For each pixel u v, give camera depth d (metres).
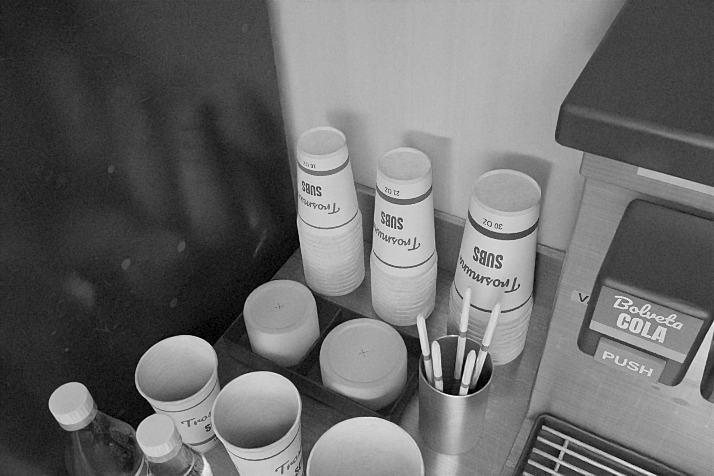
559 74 0.725
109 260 0.726
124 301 0.769
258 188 0.940
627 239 0.460
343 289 0.967
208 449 0.806
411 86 0.837
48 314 0.674
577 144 0.381
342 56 0.863
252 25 0.810
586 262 0.607
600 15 0.662
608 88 0.378
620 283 0.434
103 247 0.711
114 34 0.632
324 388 0.818
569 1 0.669
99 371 0.771
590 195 0.558
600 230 0.576
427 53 0.794
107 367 0.781
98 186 0.677
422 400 0.747
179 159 0.772
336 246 0.907
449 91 0.812
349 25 0.826
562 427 0.772
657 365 0.452
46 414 0.718
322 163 0.819
